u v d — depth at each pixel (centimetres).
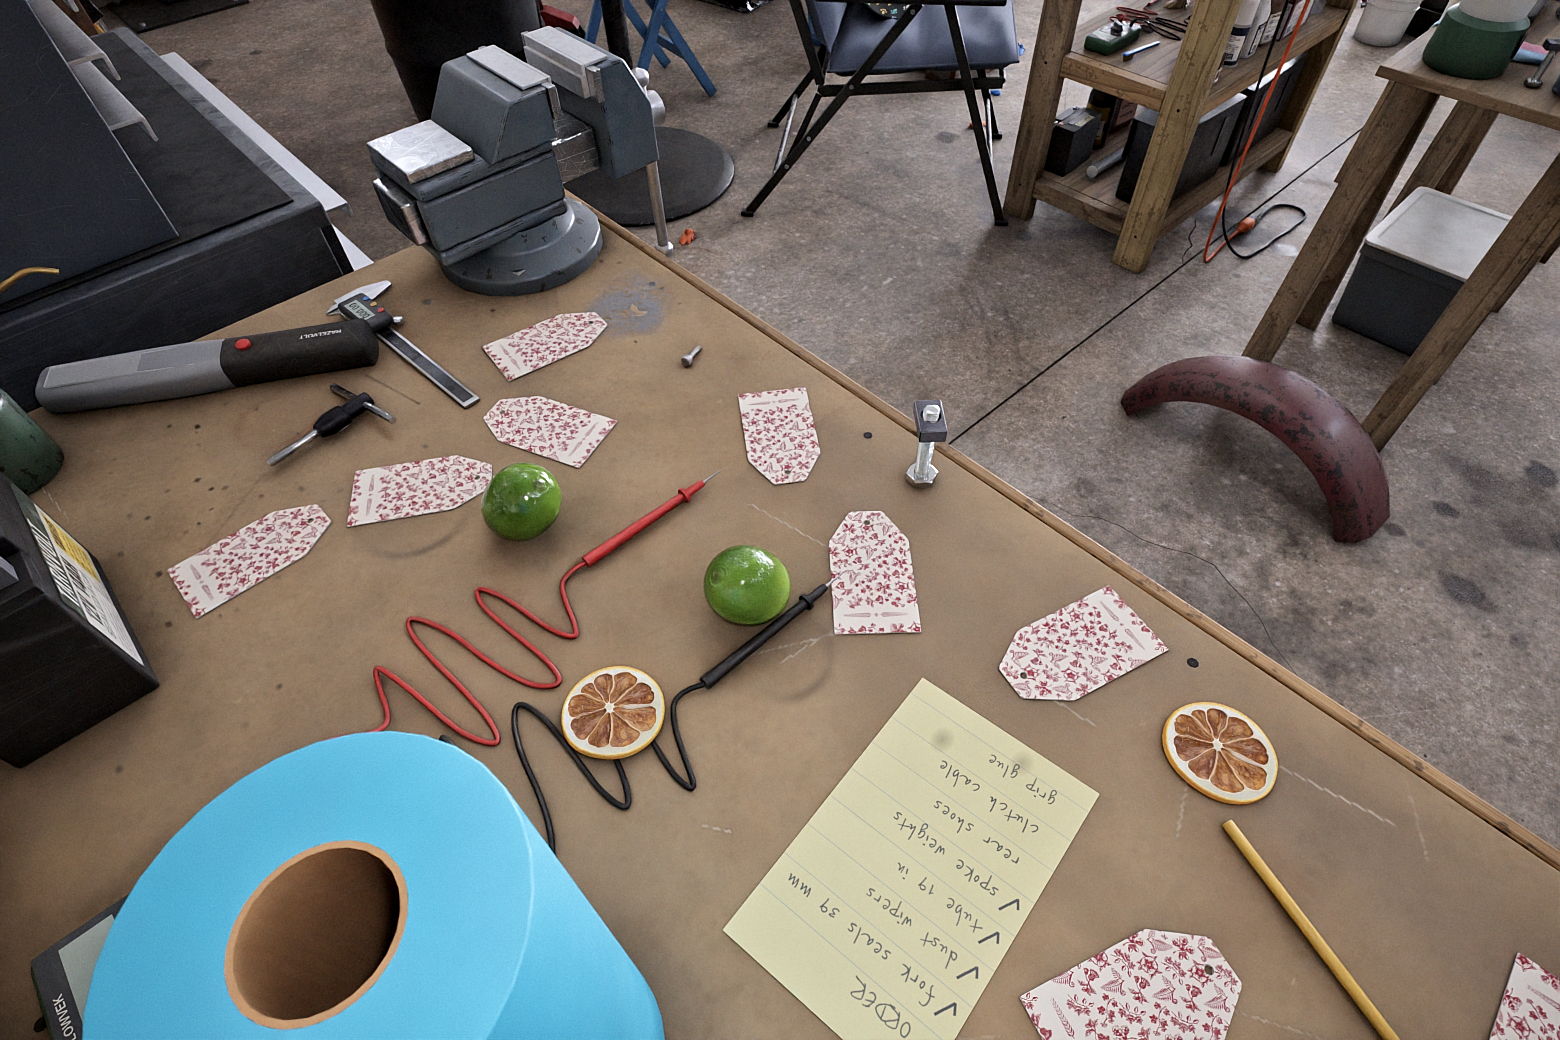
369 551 63.5
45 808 51.4
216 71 332.9
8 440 65.2
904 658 56.7
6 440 65.0
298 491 67.6
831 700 54.9
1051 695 54.6
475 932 21.8
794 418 71.5
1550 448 189.6
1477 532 175.1
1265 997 43.6
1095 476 187.2
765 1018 43.5
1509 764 143.6
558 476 68.0
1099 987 43.9
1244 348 213.7
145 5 376.2
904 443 69.5
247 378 74.8
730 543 63.3
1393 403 183.1
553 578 61.6
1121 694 54.7
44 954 43.0
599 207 256.8
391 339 79.1
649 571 61.8
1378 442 188.4
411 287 84.9
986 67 222.6
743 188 268.2
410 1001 20.8
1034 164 239.7
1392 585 167.2
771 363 76.3
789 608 59.5
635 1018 35.3
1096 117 238.2
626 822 50.1
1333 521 172.3
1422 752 145.2
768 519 64.7
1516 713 149.4
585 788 51.5
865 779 51.4
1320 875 47.4
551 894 24.3
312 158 286.6
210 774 52.6
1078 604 59.0
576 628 58.3
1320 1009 43.2
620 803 50.5
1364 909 46.2
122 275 79.2
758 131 292.0
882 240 247.9
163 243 81.9
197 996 21.0
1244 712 53.7
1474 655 156.9
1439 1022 42.8
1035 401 203.0
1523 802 139.4
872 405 72.7
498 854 23.0
